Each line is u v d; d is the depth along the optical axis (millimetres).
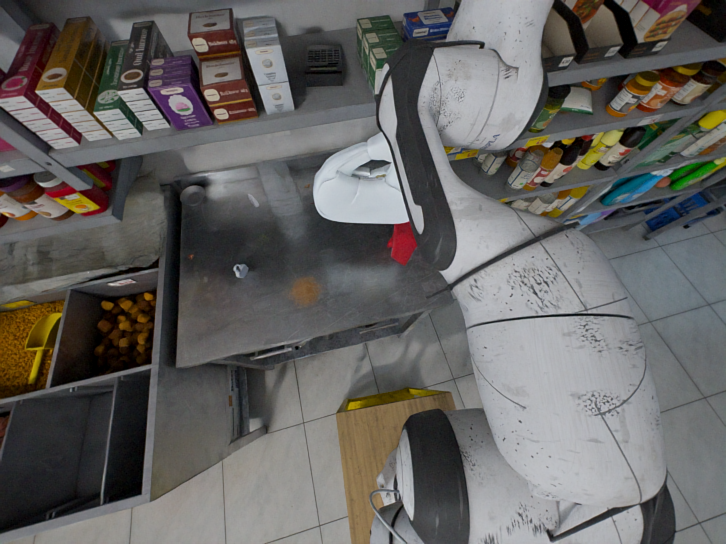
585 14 629
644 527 188
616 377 148
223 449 962
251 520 1275
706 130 994
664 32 594
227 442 1004
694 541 1235
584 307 162
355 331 1445
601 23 629
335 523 1269
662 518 187
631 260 1830
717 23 649
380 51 520
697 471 1343
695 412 1451
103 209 680
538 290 173
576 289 166
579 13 623
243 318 822
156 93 468
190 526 1268
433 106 260
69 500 762
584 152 991
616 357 152
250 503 1302
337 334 1439
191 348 786
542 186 1100
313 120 576
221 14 505
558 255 177
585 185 1144
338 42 664
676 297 1719
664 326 1643
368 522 699
